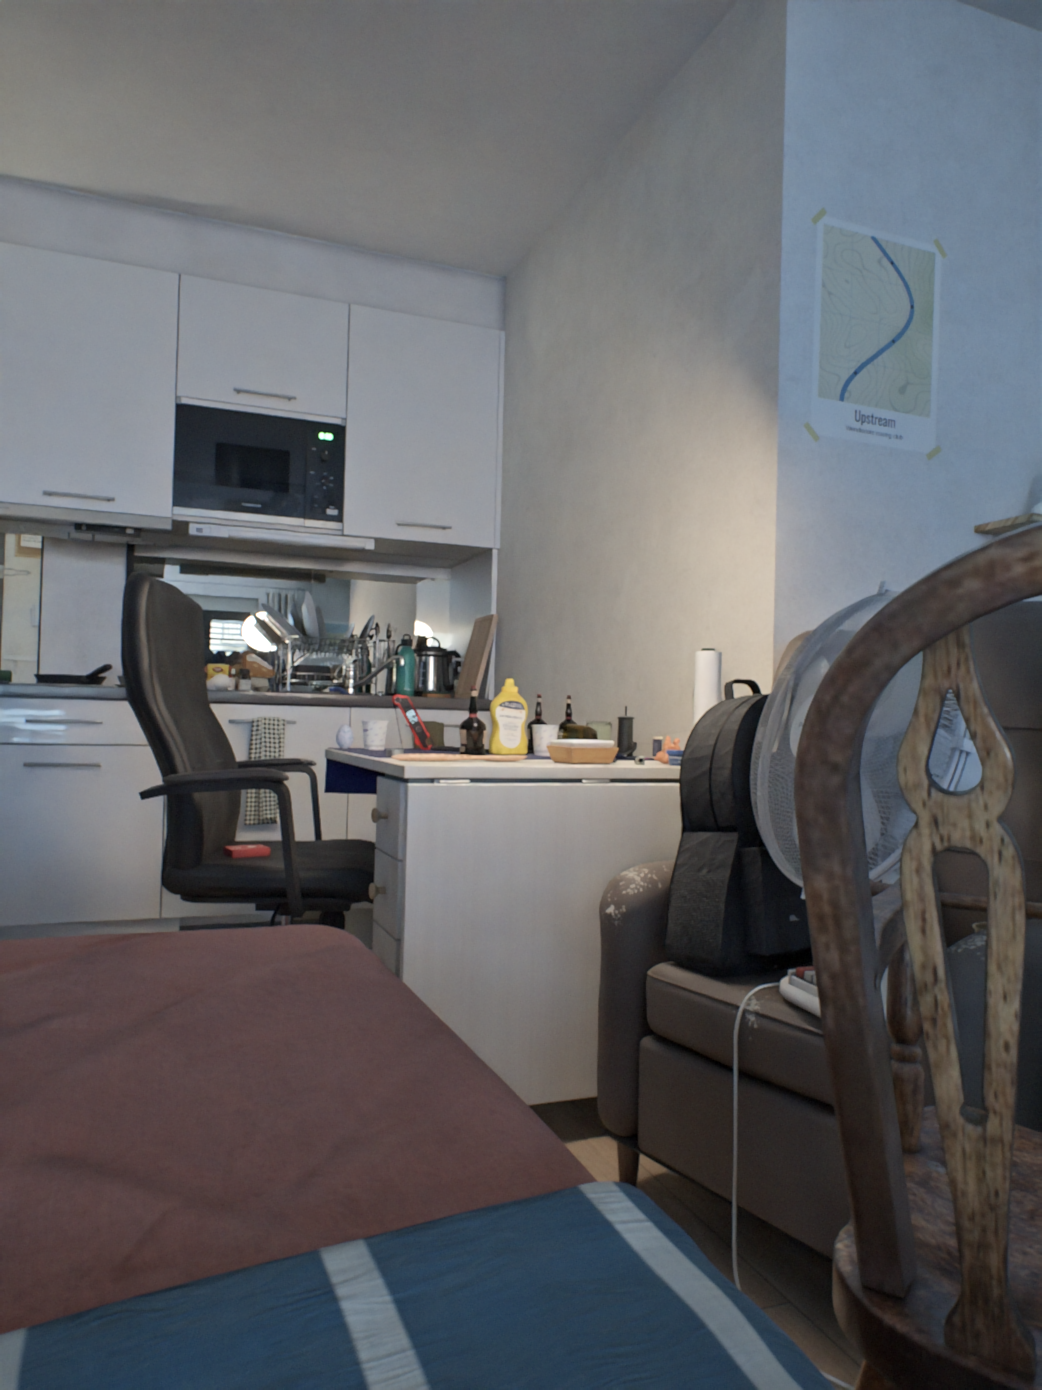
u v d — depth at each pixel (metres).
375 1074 0.613
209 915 3.244
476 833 1.862
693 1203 1.705
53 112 2.913
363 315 3.692
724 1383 0.317
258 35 2.558
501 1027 1.876
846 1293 0.605
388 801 1.959
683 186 2.610
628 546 2.841
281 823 2.043
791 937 1.558
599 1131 1.992
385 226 3.532
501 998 1.877
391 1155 0.494
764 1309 1.403
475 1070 0.621
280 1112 0.554
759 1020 1.429
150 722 2.065
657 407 2.705
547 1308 0.351
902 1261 0.586
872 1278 0.593
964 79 2.384
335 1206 0.444
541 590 3.459
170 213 3.461
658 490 2.684
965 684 0.495
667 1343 0.335
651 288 2.760
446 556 4.113
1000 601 0.466
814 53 2.226
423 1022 0.714
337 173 3.196
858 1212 0.587
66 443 3.323
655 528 2.693
